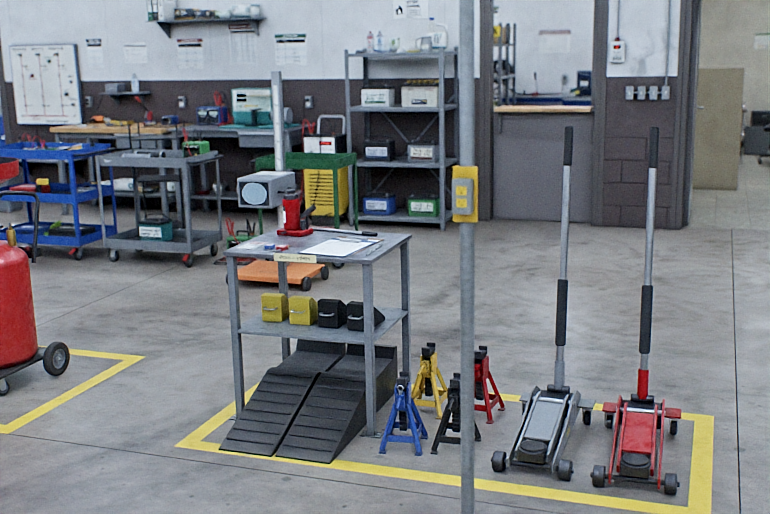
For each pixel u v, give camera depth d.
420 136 8.615
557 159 8.650
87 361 5.201
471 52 2.905
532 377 4.804
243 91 9.114
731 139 10.228
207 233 7.732
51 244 7.666
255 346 5.393
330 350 4.687
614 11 8.103
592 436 4.083
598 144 8.393
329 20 8.977
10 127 10.493
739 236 8.000
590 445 3.994
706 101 10.228
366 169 9.133
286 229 4.476
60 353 5.008
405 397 3.951
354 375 4.340
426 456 3.924
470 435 3.189
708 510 3.428
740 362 4.954
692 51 8.118
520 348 5.255
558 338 4.183
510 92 13.302
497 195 8.914
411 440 3.946
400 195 9.124
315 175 8.761
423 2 8.636
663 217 8.342
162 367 5.077
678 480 3.664
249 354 5.257
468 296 3.078
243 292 6.565
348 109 8.549
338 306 4.213
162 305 6.284
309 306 4.270
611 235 8.154
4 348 4.710
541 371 4.887
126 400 4.617
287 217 4.458
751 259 7.184
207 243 7.478
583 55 12.860
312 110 9.239
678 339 5.348
